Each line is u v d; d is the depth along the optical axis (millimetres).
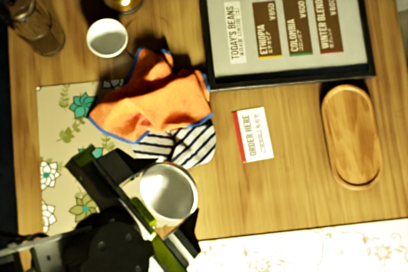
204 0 935
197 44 938
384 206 892
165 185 593
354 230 881
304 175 899
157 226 877
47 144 899
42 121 906
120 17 944
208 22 927
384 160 906
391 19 954
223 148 905
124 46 899
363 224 884
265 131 910
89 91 917
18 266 367
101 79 923
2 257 382
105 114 890
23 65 925
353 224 885
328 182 897
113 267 384
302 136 911
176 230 523
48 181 887
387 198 894
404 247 878
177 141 891
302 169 901
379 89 929
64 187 886
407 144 912
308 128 914
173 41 938
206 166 898
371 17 954
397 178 901
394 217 889
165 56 920
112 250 388
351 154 894
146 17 945
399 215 890
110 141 902
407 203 894
